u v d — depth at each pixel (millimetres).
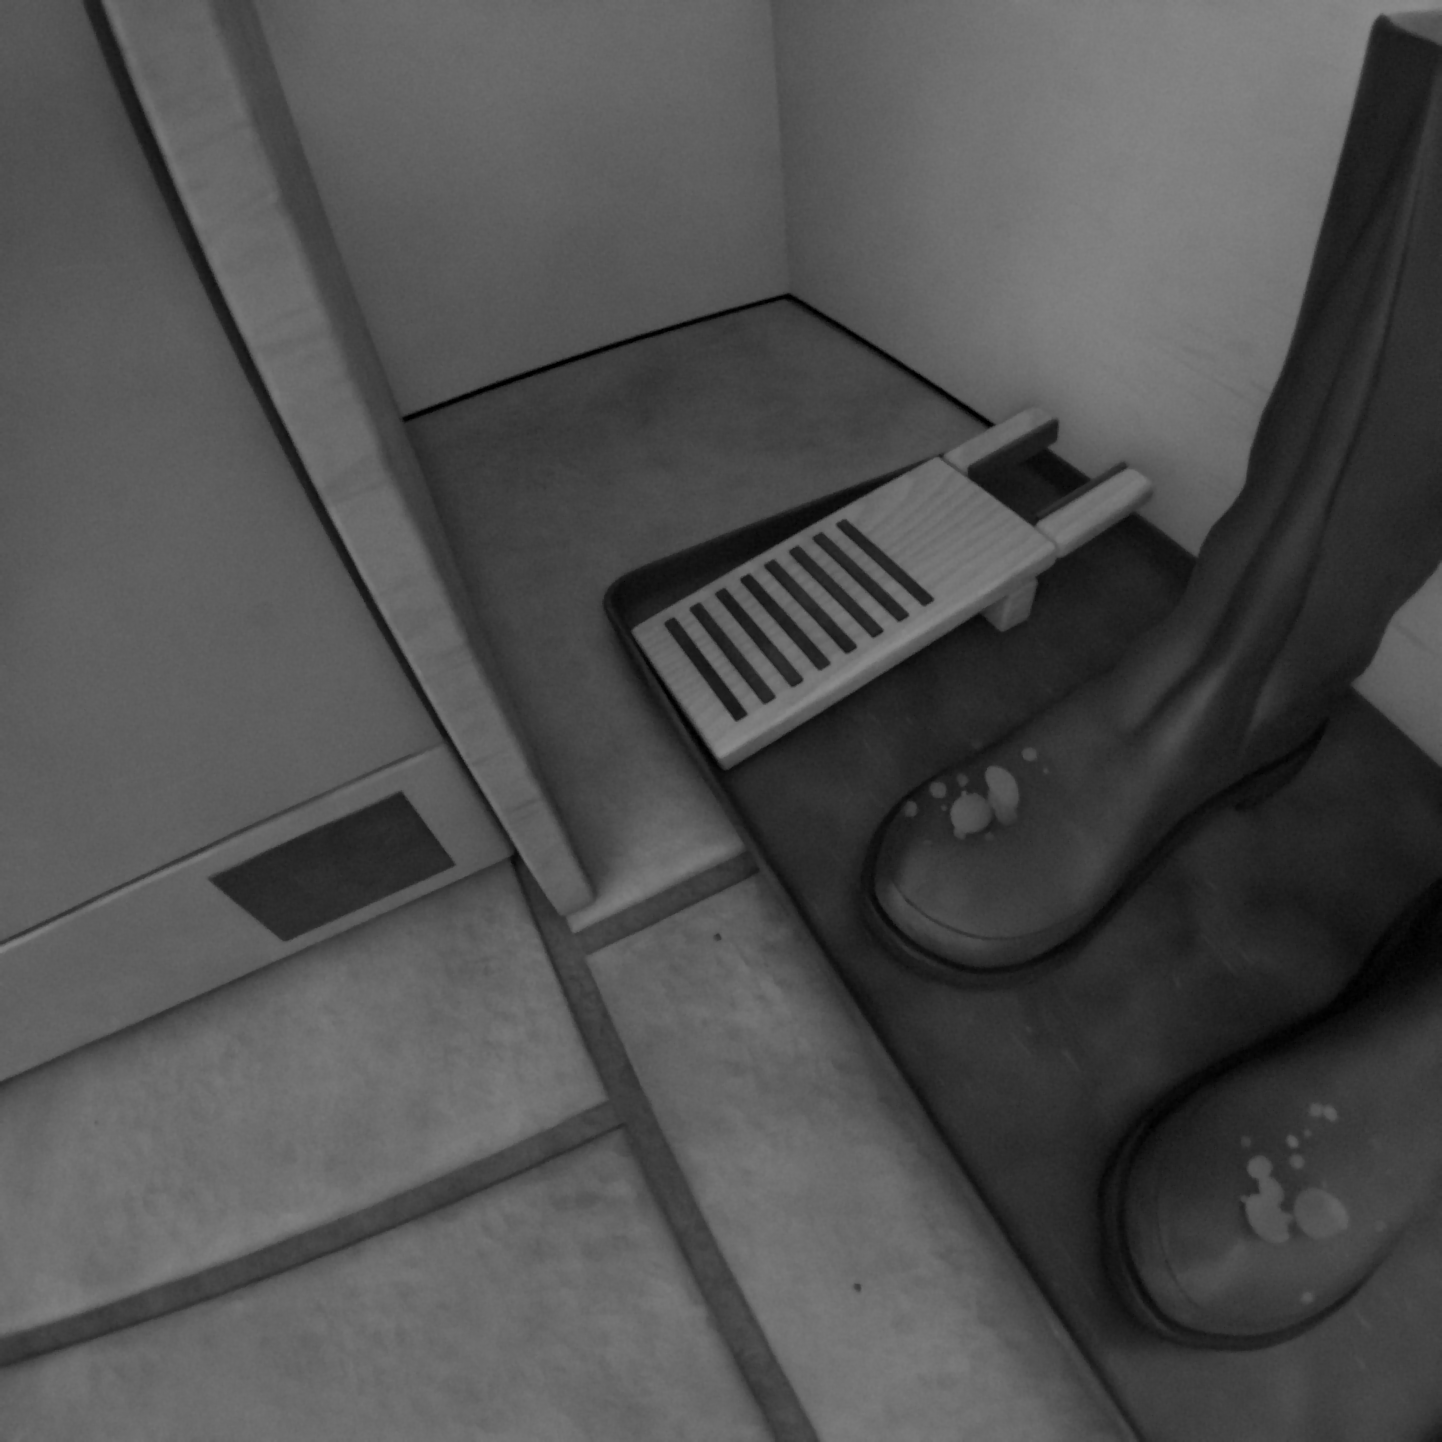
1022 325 571
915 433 655
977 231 563
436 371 754
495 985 379
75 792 252
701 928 390
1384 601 272
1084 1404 237
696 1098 336
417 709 309
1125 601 495
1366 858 360
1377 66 156
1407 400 199
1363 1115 231
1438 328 179
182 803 280
